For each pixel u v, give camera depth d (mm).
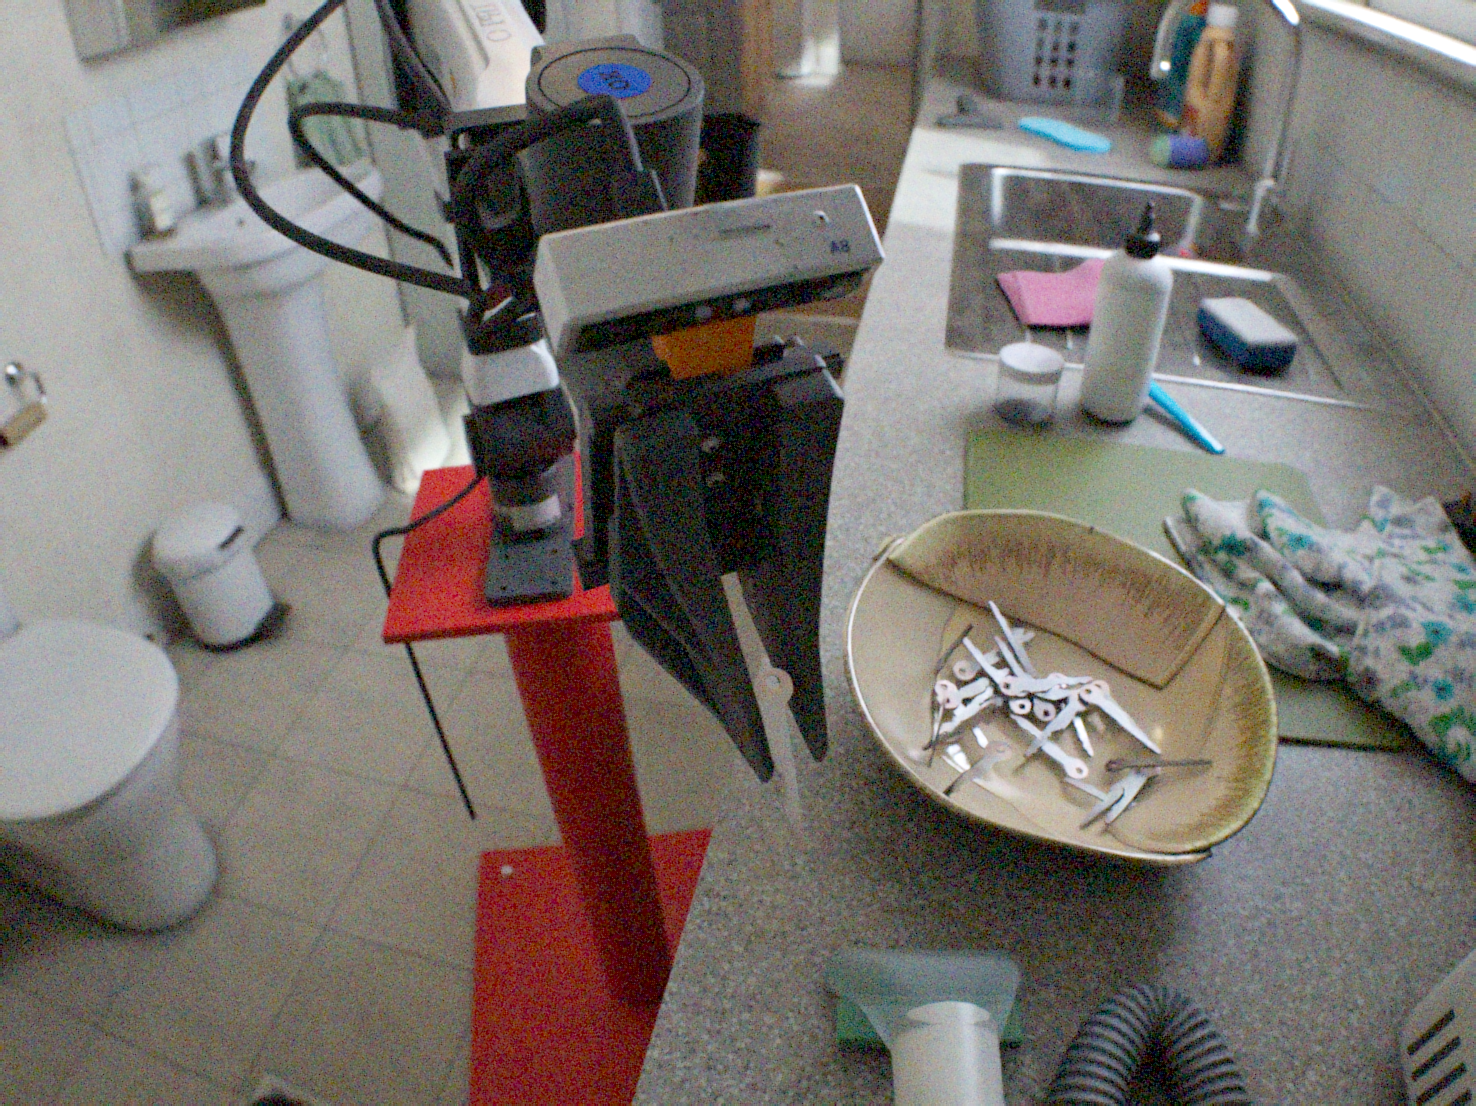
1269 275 1086
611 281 219
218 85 1786
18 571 1488
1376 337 948
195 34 1682
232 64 1811
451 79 423
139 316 1715
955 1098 285
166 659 1224
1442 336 811
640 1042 1230
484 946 1348
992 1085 294
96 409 1639
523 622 696
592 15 2533
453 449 2501
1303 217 1211
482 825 1542
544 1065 1200
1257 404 817
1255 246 1168
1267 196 1160
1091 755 491
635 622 324
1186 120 1516
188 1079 1150
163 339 1797
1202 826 408
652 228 224
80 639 1244
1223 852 448
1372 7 1154
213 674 1825
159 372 1801
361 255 350
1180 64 1614
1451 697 478
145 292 1719
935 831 469
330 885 1437
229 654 1873
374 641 1905
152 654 1223
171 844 1284
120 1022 1207
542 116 241
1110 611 541
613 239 221
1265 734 435
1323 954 396
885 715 476
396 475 2342
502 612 702
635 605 323
